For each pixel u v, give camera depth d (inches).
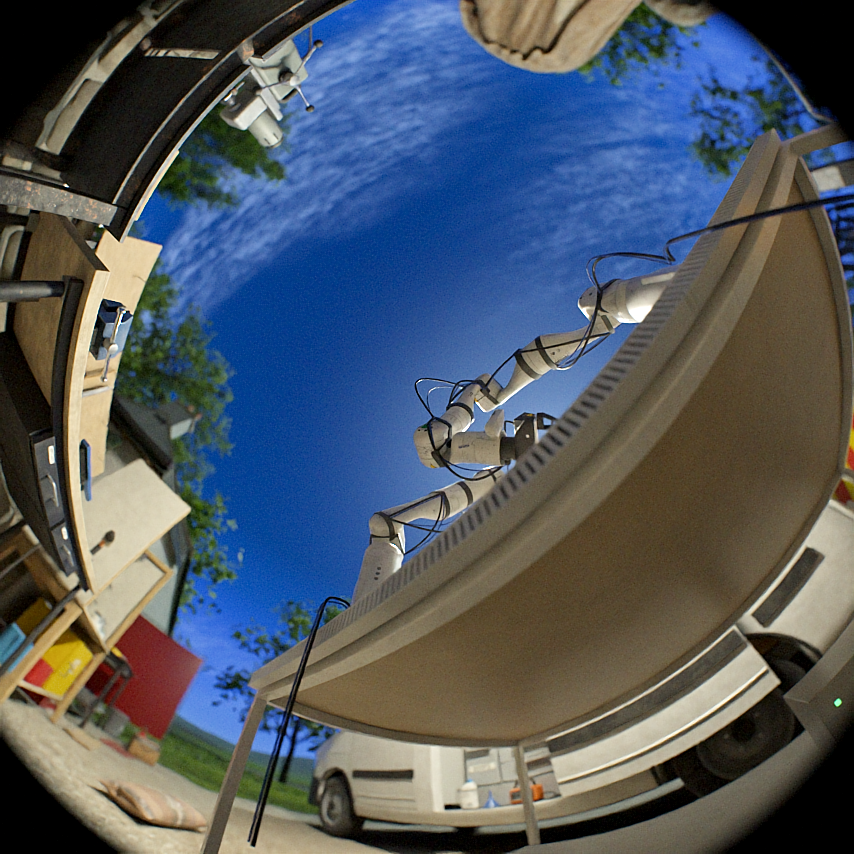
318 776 52.37
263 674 16.98
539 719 23.07
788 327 7.35
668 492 10.73
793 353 7.84
